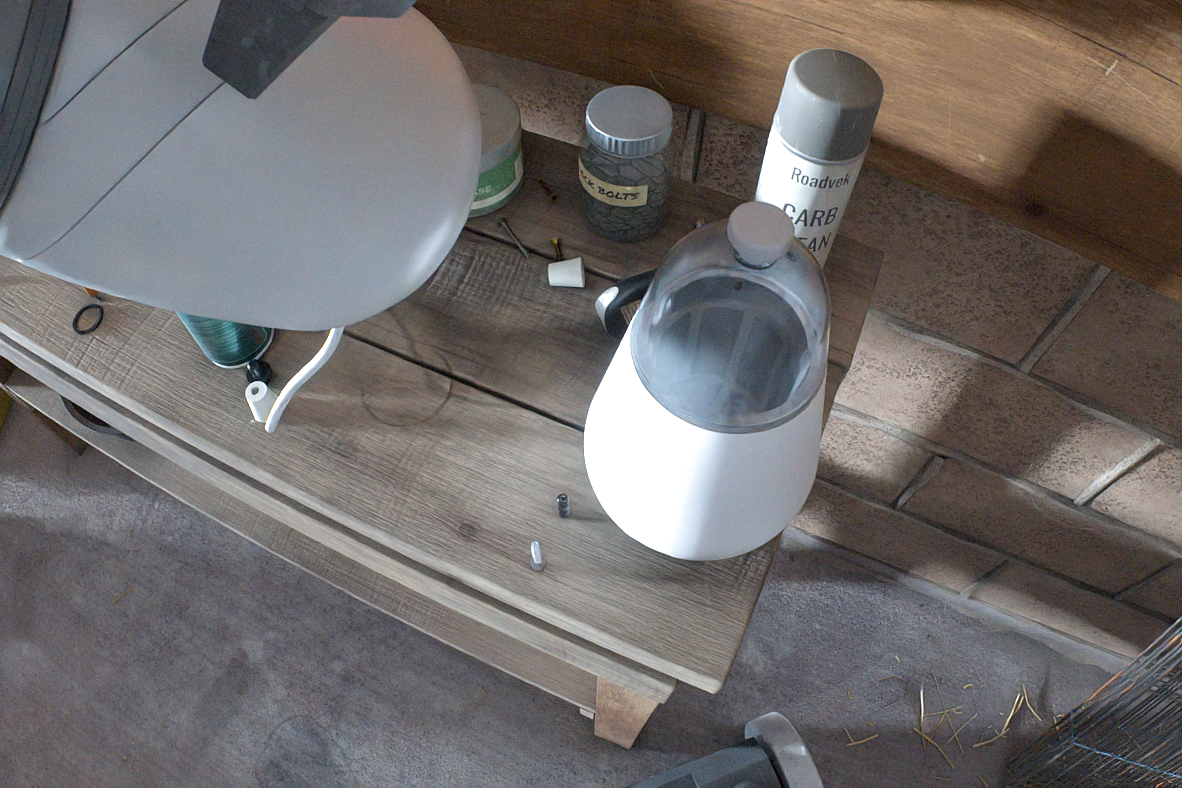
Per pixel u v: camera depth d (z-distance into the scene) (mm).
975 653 1308
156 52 194
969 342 802
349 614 1332
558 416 572
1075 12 419
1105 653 1256
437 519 532
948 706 1264
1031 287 699
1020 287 706
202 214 228
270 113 227
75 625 1294
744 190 769
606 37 613
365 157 260
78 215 204
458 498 540
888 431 998
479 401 576
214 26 179
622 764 1224
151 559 1365
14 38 164
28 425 1492
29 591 1318
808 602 1355
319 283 283
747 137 711
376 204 273
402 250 297
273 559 1375
